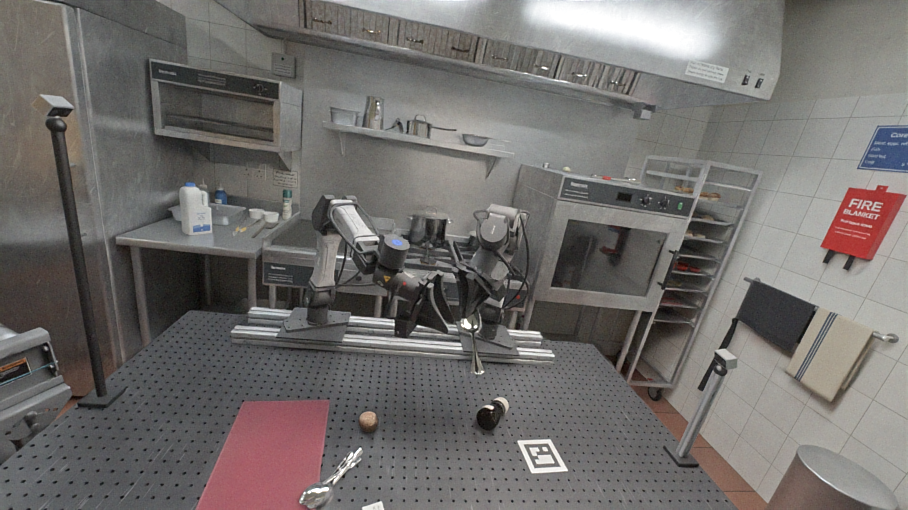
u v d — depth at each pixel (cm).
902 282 149.8
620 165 261.0
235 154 229.8
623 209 196.3
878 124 163.4
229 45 210.3
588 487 80.6
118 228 169.1
